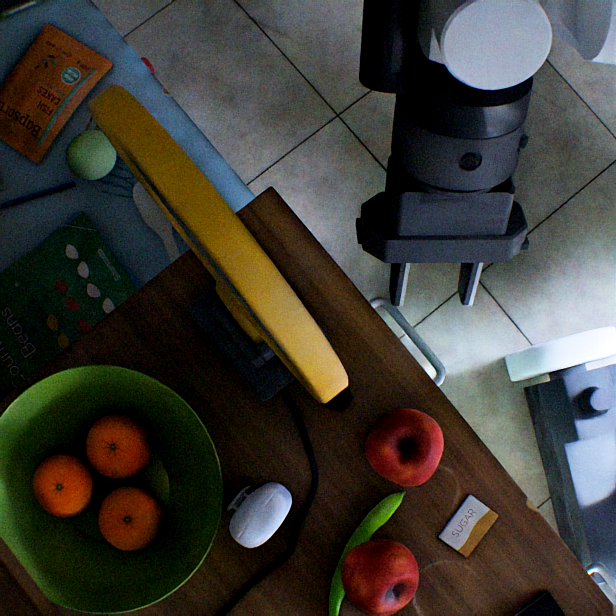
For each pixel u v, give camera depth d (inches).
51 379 33.59
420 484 35.58
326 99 69.70
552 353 59.29
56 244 49.25
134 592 33.47
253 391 35.48
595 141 68.86
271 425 36.01
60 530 35.02
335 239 68.23
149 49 70.56
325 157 69.07
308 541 35.38
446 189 24.61
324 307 36.57
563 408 58.36
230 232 16.37
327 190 68.73
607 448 58.37
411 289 67.63
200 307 35.80
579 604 34.79
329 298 36.61
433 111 22.54
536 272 67.60
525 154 68.81
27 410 34.20
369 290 67.68
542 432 61.16
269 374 35.40
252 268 16.57
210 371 36.33
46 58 50.55
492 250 26.28
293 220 37.06
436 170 23.65
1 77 51.47
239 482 35.74
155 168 16.44
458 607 34.91
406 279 27.69
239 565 35.31
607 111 69.17
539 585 34.94
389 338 36.36
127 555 34.85
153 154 16.56
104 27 51.72
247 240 16.43
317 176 68.89
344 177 68.84
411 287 67.65
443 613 34.89
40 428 35.08
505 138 23.05
